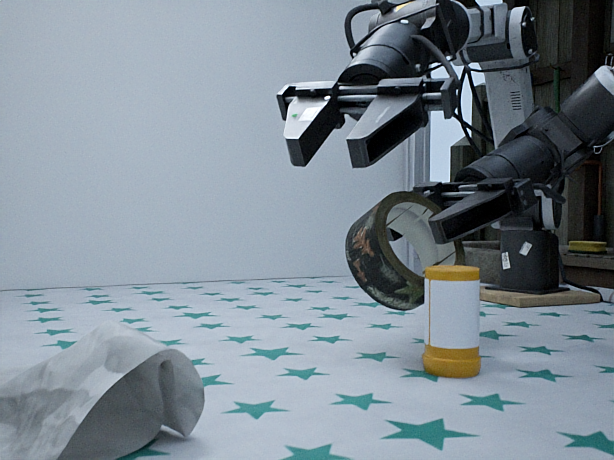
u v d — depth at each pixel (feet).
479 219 2.212
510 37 2.787
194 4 4.102
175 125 4.070
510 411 1.558
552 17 9.116
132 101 3.965
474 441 1.356
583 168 8.341
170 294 3.563
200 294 3.567
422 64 2.049
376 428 1.426
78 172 3.852
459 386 1.766
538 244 3.362
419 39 2.010
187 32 4.088
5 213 3.707
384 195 4.673
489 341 2.365
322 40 4.453
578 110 2.436
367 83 1.899
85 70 3.856
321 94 1.904
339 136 4.521
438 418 1.498
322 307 3.128
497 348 2.249
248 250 4.277
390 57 1.925
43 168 3.778
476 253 7.507
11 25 3.701
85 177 3.868
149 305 3.166
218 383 1.777
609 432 1.429
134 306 3.133
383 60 1.904
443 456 1.272
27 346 2.247
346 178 4.549
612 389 1.765
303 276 4.437
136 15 3.964
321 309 3.066
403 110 1.731
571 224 8.503
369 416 1.506
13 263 3.728
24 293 3.593
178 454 1.273
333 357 2.089
